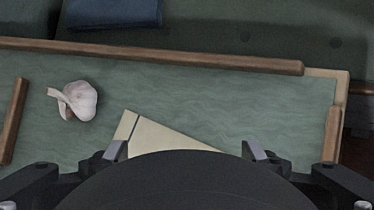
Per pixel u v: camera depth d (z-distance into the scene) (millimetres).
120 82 727
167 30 1030
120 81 727
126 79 725
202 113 675
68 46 739
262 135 641
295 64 620
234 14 989
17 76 791
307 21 936
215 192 86
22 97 767
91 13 1070
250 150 222
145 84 713
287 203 93
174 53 679
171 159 106
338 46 906
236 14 988
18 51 801
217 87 675
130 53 702
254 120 649
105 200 89
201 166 101
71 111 717
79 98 698
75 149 729
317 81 632
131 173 101
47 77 772
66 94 708
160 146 681
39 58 784
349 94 991
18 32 1066
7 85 794
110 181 100
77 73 755
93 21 1063
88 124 730
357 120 1207
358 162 1305
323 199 191
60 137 741
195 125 675
